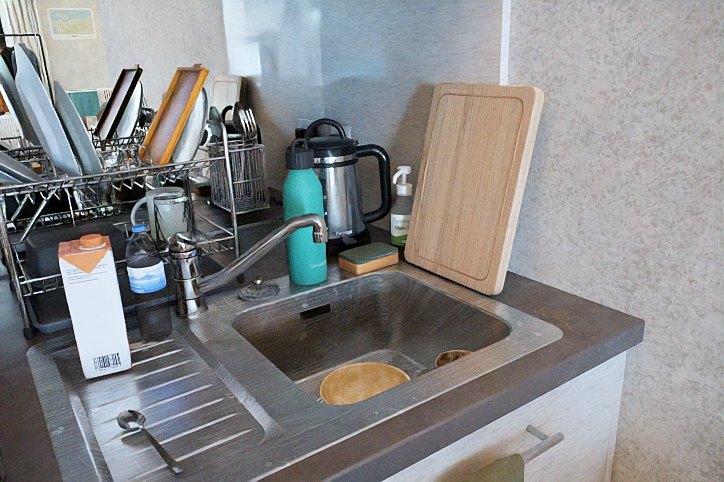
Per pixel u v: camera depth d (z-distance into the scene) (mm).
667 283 831
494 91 963
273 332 993
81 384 770
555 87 915
